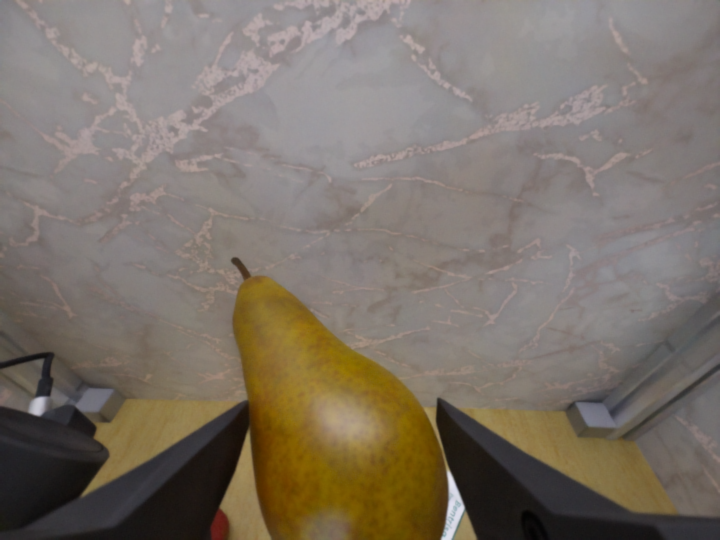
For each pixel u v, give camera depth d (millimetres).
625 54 183
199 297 331
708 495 344
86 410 439
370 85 197
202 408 476
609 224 257
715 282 295
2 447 112
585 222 257
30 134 225
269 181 242
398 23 177
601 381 413
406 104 204
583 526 54
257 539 358
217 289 323
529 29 177
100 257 299
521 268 291
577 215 253
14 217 272
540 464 76
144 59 192
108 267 307
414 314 338
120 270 309
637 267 286
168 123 216
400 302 327
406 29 178
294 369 113
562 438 440
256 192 249
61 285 326
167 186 248
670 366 356
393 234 271
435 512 95
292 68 193
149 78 199
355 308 335
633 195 240
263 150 226
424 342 370
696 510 356
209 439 85
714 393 338
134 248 290
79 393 452
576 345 364
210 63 192
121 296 334
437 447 108
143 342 389
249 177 240
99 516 58
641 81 192
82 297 337
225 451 93
